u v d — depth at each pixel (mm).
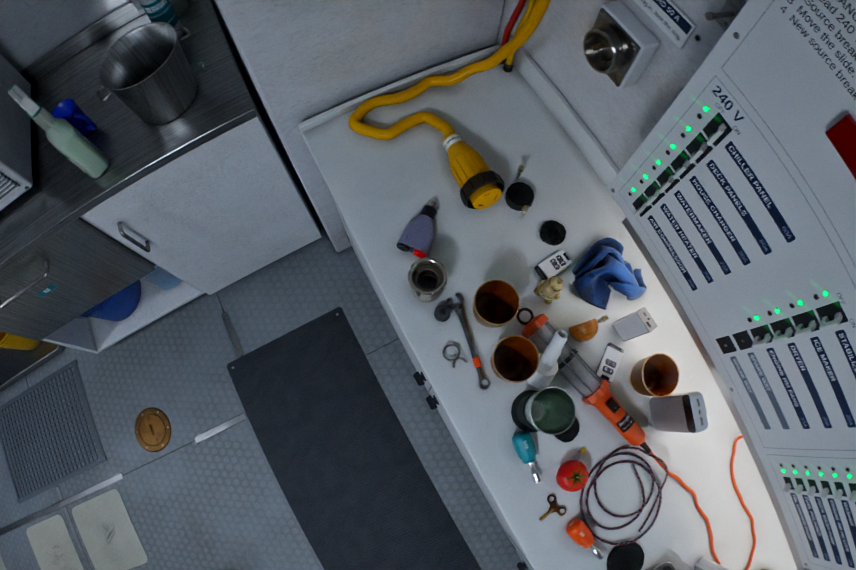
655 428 778
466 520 1513
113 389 1612
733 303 546
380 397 1631
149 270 1262
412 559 1467
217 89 941
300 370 1652
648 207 639
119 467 1525
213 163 1019
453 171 882
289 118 945
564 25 785
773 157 387
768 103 360
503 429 787
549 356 737
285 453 1567
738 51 362
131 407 1596
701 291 604
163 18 905
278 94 860
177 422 1587
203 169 1018
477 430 787
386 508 1519
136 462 1535
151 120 891
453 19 897
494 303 829
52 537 1412
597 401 759
